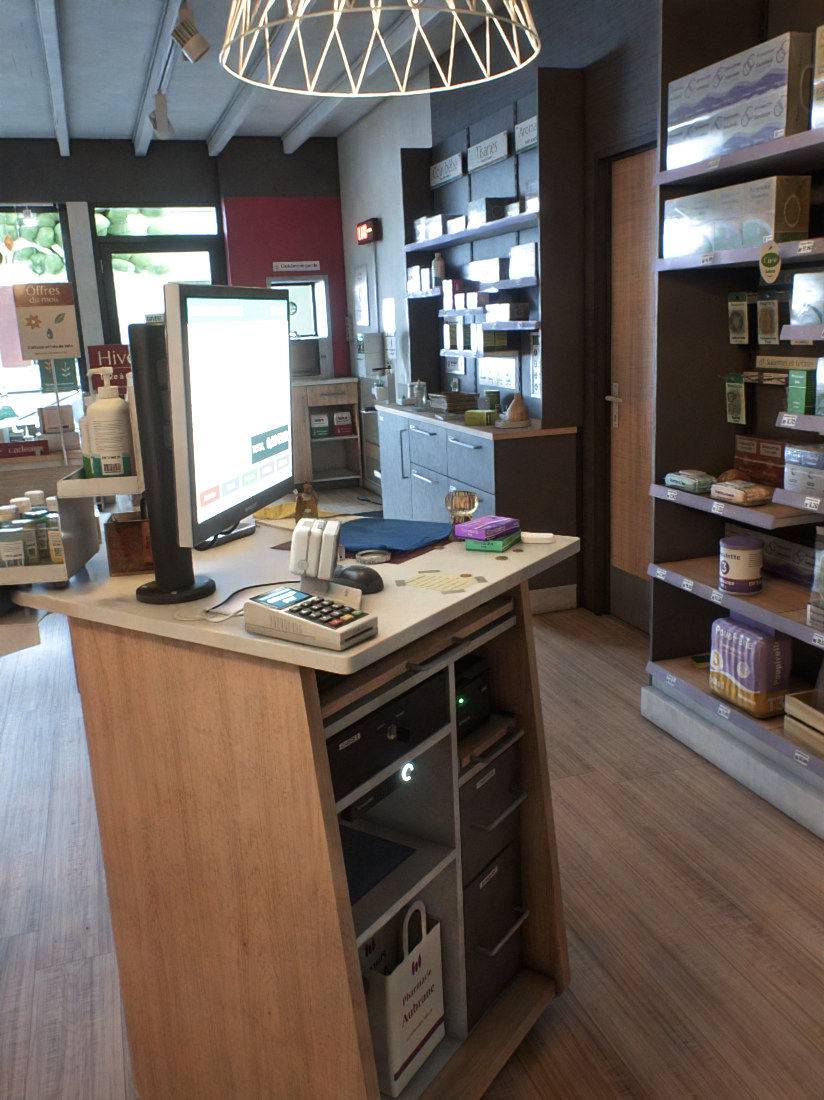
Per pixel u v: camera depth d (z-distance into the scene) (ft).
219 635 4.280
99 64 17.749
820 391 7.969
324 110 21.040
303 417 26.213
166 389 4.608
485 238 16.916
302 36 15.242
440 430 16.336
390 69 19.068
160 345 4.570
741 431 10.772
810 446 8.454
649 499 13.412
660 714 10.739
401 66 18.880
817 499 8.073
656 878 7.969
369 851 5.566
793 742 8.862
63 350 16.868
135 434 4.913
